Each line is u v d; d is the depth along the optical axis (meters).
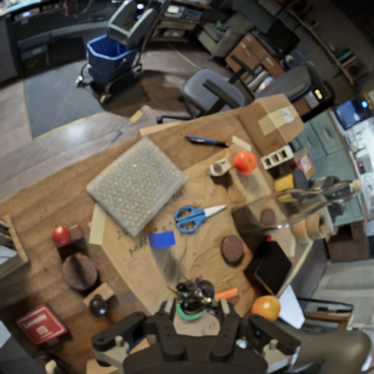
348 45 1.031
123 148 0.366
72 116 1.145
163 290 0.315
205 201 0.415
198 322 0.319
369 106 1.107
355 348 0.158
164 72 1.670
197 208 0.401
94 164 0.330
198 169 0.431
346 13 0.758
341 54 1.122
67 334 0.204
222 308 0.137
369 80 1.048
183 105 1.631
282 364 0.059
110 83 1.152
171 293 0.320
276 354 0.067
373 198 1.508
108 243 0.301
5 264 0.186
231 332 0.089
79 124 1.157
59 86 1.144
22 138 0.925
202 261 0.369
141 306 0.288
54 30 1.138
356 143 1.432
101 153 0.343
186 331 0.302
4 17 0.364
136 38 1.006
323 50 1.329
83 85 1.245
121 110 1.339
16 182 0.848
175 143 0.426
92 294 0.244
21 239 0.226
